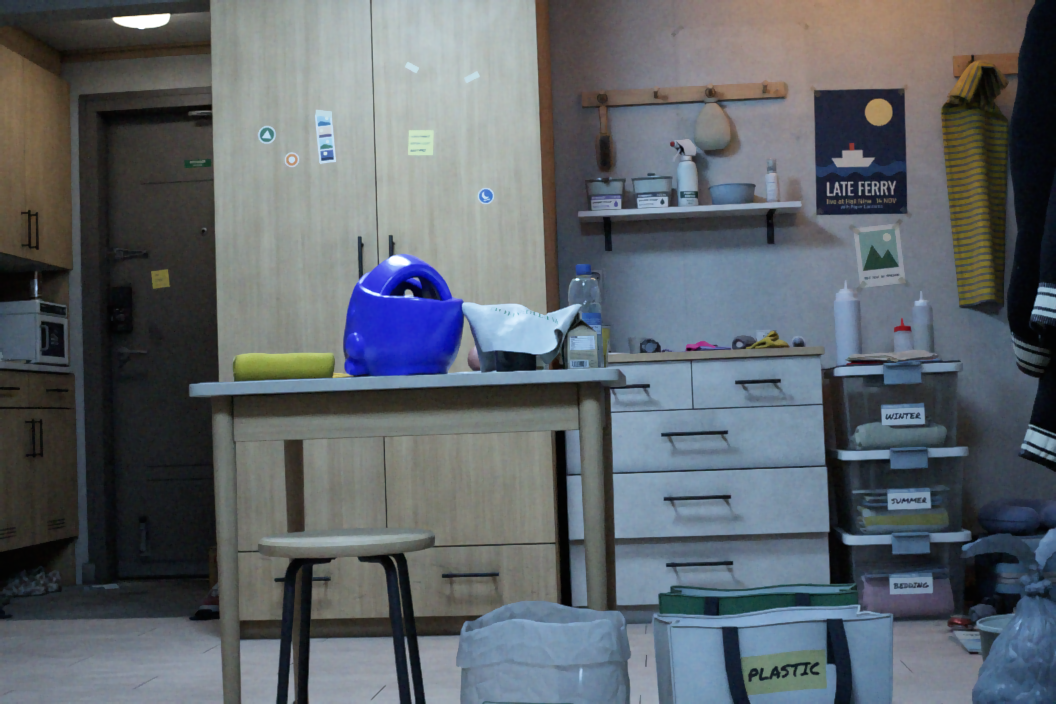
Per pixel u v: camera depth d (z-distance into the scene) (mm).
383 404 2647
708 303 4890
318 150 4418
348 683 3604
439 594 4332
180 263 6398
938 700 3121
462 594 4326
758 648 2320
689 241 4904
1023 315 1835
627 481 4409
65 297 6269
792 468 4370
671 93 4914
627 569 4437
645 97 4921
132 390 6393
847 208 4864
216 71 4455
